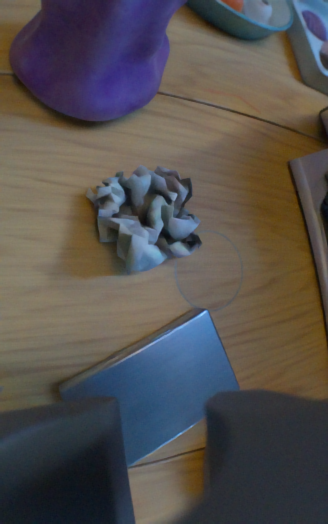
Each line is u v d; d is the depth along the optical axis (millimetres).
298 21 227
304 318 212
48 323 144
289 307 206
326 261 209
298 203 219
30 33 125
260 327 194
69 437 55
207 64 198
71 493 50
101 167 161
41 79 130
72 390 135
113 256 160
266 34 209
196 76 193
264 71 223
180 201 157
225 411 52
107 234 142
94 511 55
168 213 144
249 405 56
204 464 168
